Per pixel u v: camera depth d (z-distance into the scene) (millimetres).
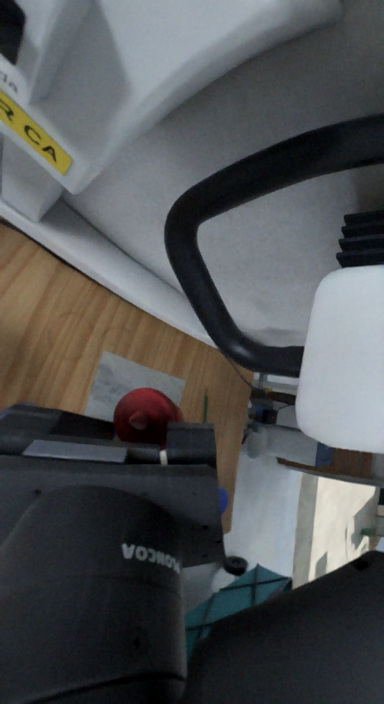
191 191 99
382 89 88
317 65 79
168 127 97
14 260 129
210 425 98
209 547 63
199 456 81
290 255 208
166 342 385
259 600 656
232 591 666
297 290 265
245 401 589
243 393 587
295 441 1516
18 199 80
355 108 97
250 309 330
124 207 152
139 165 117
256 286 265
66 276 202
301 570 1656
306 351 96
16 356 125
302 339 432
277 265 224
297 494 2004
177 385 394
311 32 65
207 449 83
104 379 247
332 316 98
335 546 2543
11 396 111
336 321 96
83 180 52
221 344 151
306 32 59
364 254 120
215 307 143
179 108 89
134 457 59
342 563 2634
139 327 330
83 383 210
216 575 821
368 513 4334
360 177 134
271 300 295
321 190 144
